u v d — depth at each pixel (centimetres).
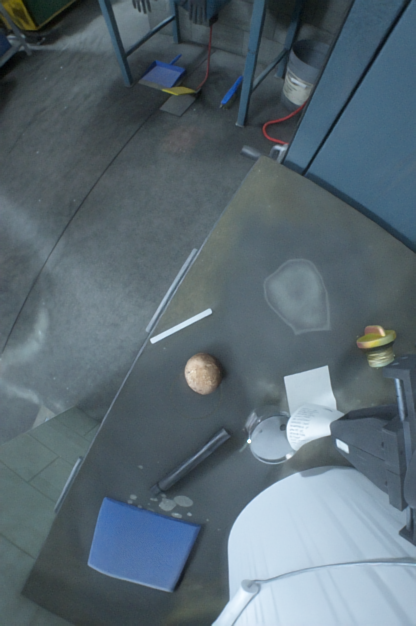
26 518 48.9
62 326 122.1
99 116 128.2
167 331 32.5
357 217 33.7
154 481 31.8
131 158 126.7
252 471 31.9
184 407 32.3
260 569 19.6
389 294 33.2
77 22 134.0
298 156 37.1
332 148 31.5
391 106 20.3
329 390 32.3
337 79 21.2
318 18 85.2
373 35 14.4
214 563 31.1
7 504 48.9
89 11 134.9
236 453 32.1
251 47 77.0
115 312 122.7
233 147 127.4
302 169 39.5
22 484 58.3
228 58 131.3
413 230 35.9
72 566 30.7
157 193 125.7
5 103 129.2
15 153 126.9
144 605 30.4
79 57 131.3
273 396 32.4
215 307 32.9
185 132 127.6
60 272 123.4
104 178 126.0
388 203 34.5
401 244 33.6
